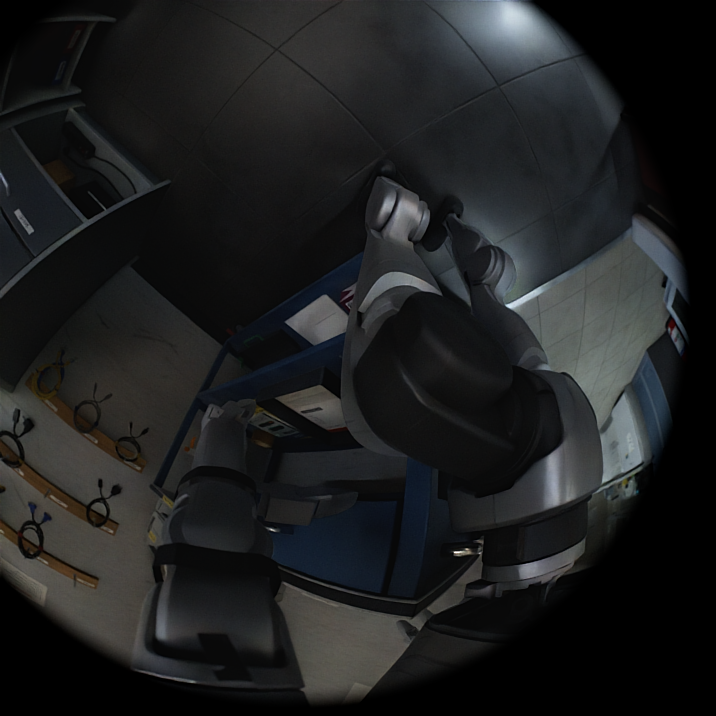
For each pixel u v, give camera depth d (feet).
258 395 2.135
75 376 2.139
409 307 0.429
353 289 2.350
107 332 2.691
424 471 0.624
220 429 0.564
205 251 3.100
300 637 0.885
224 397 2.627
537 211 1.552
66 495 1.334
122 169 2.085
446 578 0.413
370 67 1.263
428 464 0.371
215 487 0.368
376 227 1.157
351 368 0.567
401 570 0.395
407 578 0.360
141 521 1.866
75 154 1.935
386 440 0.407
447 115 1.363
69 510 1.252
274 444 3.476
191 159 2.230
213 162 2.227
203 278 3.449
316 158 2.017
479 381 0.291
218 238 2.913
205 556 0.202
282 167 2.151
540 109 0.829
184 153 2.184
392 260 0.749
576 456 0.164
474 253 1.245
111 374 2.532
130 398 2.601
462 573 0.508
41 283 1.292
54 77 0.847
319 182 2.181
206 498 0.330
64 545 0.919
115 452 2.086
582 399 0.265
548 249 1.734
